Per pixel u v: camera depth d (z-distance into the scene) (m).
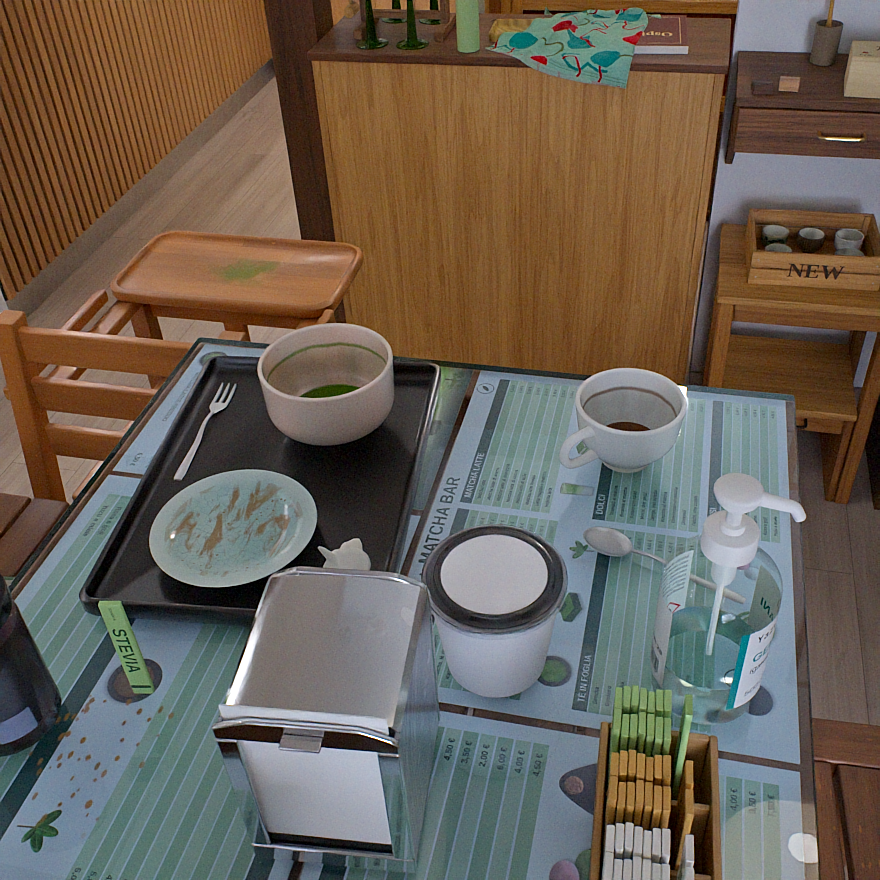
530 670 0.672
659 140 2.146
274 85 4.678
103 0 3.326
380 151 2.318
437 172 2.318
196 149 4.099
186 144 4.013
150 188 3.781
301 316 1.569
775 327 2.461
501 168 2.273
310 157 2.466
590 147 2.192
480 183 2.310
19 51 2.950
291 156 2.477
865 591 2.106
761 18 2.022
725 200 2.284
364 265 2.530
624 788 0.518
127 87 3.524
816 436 2.507
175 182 3.885
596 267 2.377
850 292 2.023
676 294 2.373
